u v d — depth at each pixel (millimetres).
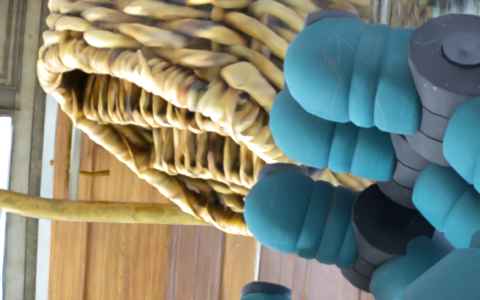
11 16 3713
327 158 116
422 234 122
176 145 769
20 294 3798
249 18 484
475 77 91
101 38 538
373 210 124
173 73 497
